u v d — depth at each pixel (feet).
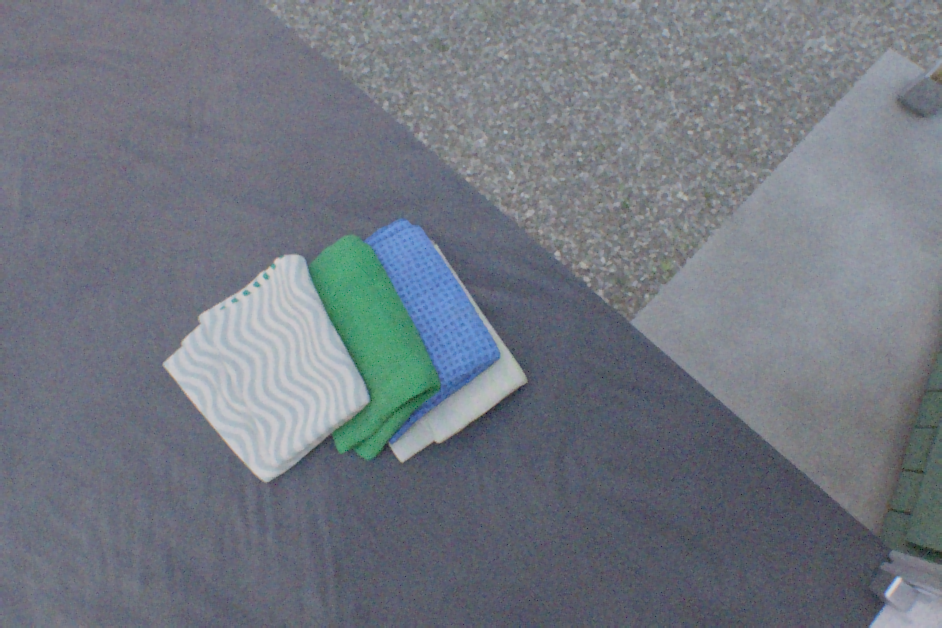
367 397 1.188
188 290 1.396
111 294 1.400
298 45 1.617
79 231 1.458
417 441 1.237
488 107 4.722
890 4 4.895
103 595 1.189
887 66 4.685
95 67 1.620
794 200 4.342
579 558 1.177
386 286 1.233
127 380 1.331
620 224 4.349
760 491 1.204
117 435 1.292
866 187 4.354
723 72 4.743
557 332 1.328
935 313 4.030
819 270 4.161
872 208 4.298
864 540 1.167
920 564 1.074
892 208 4.292
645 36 4.887
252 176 1.489
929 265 4.142
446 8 5.063
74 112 1.574
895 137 4.478
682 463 1.227
